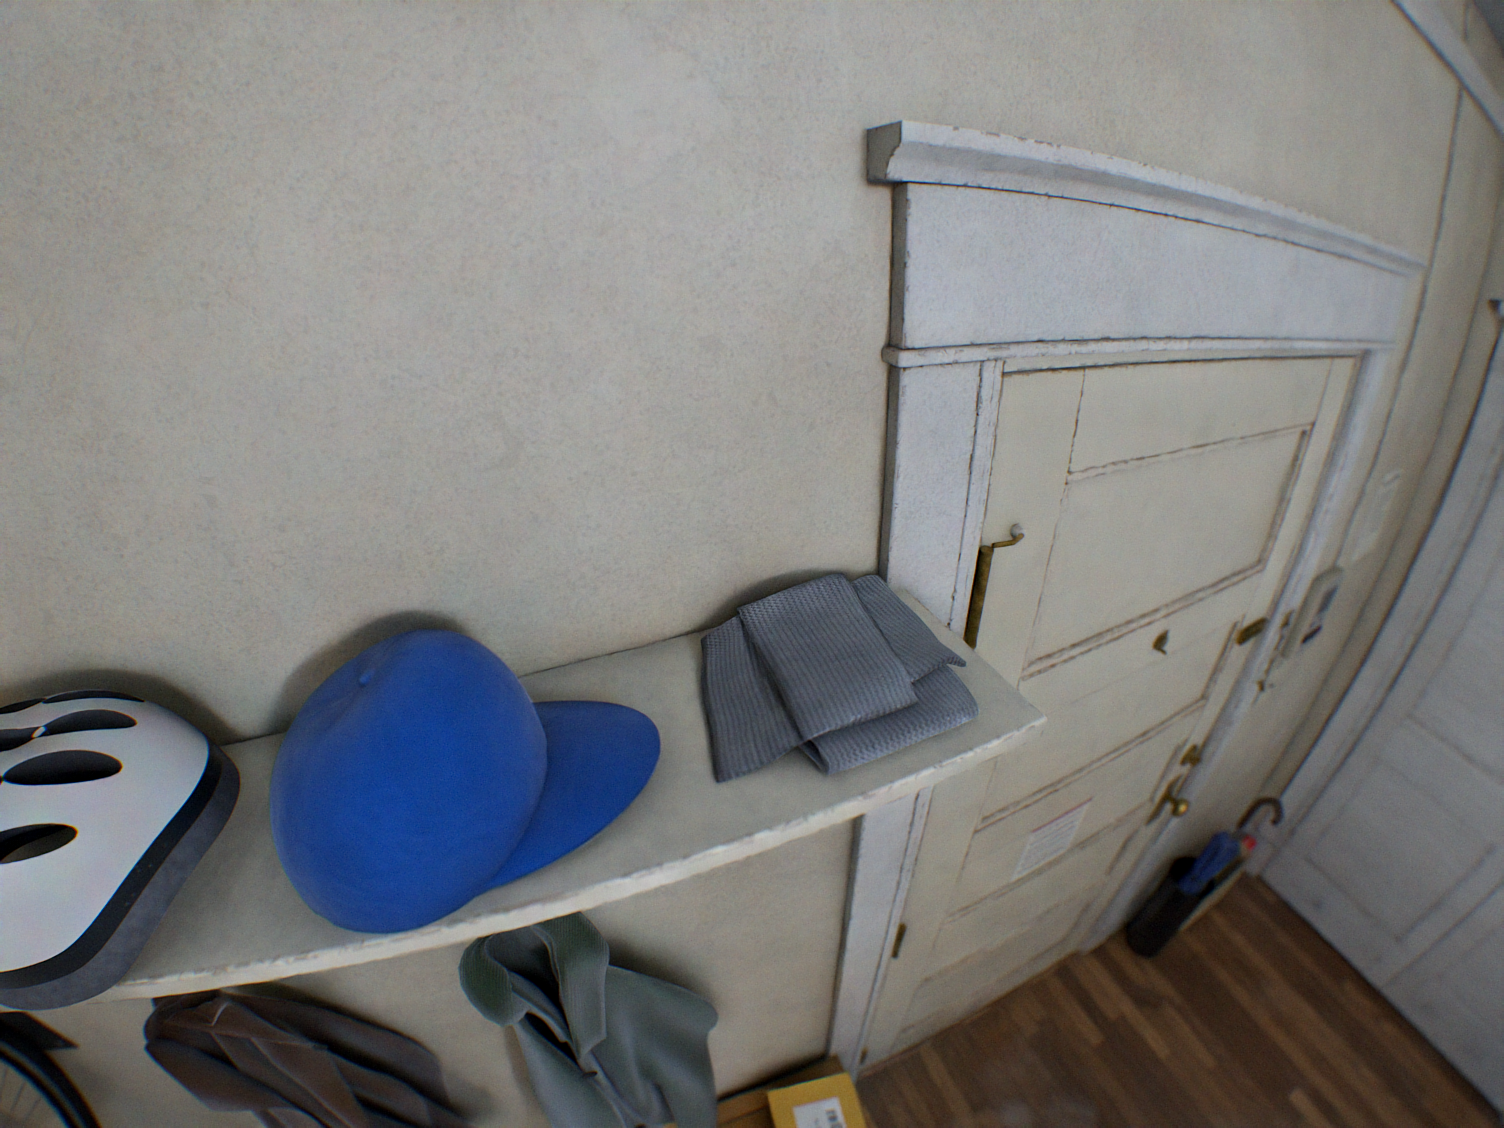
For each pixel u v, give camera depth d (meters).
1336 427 0.848
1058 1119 1.348
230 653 0.364
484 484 0.389
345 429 0.336
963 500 0.532
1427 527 1.238
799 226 0.386
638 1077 0.649
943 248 0.410
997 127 0.396
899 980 1.184
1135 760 1.088
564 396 0.383
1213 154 0.478
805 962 0.931
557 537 0.428
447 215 0.305
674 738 0.406
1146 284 0.497
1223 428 0.693
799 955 0.907
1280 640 1.082
